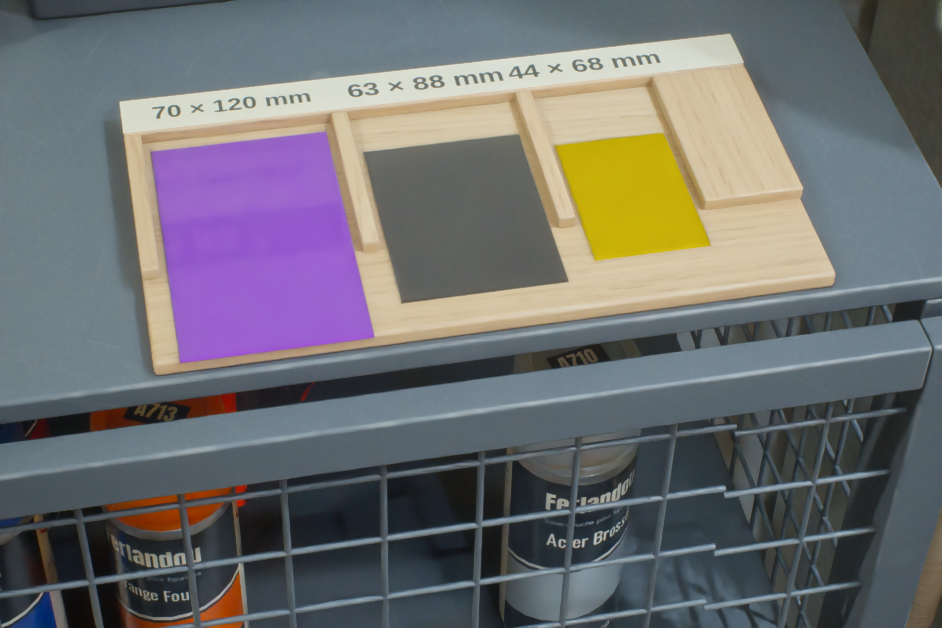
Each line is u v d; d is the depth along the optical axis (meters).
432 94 0.849
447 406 0.764
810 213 0.822
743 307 0.784
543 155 0.823
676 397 0.780
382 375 1.206
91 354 0.757
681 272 0.784
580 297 0.773
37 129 0.850
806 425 0.822
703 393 0.782
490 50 0.895
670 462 0.821
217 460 0.752
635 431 0.962
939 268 0.800
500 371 1.210
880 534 0.880
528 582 1.025
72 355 0.757
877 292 0.794
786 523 1.071
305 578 1.097
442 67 0.862
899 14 1.144
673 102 0.849
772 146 0.830
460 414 0.762
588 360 0.945
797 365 0.783
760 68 0.889
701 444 1.172
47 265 0.791
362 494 1.140
